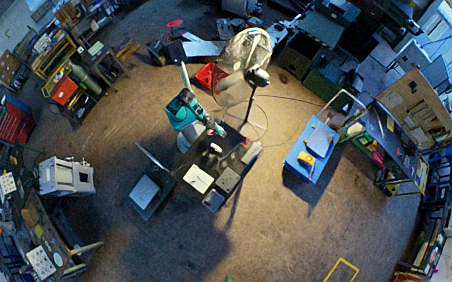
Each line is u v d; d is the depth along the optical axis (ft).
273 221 7.304
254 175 7.839
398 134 5.427
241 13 10.056
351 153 8.075
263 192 7.642
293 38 6.893
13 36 5.977
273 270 6.694
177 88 9.005
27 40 7.994
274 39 8.861
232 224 7.291
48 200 6.800
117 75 8.601
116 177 7.785
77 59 10.086
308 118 8.560
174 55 3.245
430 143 4.410
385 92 5.144
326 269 6.567
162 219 7.321
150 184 6.875
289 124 8.466
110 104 8.841
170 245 7.016
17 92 9.728
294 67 8.965
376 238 6.798
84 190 6.686
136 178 7.788
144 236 7.090
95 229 7.057
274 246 7.003
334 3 6.817
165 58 9.598
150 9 11.251
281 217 7.343
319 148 6.864
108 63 8.860
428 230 5.971
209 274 6.676
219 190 5.284
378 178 7.686
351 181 7.694
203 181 5.351
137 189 6.813
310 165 6.775
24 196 4.760
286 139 8.267
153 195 6.761
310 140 6.953
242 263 6.818
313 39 6.945
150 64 9.506
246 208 7.468
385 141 5.341
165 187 7.153
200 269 6.738
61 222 6.466
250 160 5.471
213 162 5.504
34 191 4.866
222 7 10.431
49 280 3.675
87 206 7.349
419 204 7.072
